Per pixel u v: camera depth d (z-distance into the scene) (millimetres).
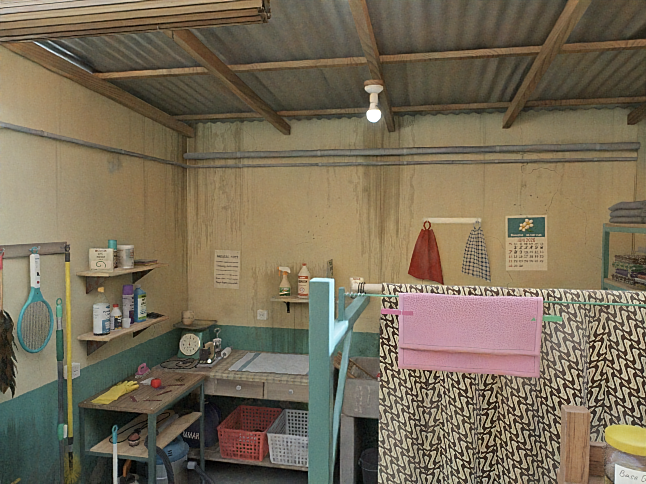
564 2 1908
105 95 2817
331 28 2158
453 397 1419
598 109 3249
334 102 3250
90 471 2791
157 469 2900
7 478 2235
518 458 1383
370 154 3497
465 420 1402
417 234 3522
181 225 3785
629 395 1323
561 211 3321
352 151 3511
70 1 783
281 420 3555
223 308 3850
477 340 1057
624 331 1328
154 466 2618
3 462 2212
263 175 3740
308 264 3696
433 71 2649
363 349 3635
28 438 2350
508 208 3390
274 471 3522
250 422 3841
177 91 3064
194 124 3839
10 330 2128
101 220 2855
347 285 3641
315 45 2363
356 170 3594
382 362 1476
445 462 1454
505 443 1407
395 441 1472
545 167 3331
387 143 3541
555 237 3335
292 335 3743
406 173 3521
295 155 3605
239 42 2322
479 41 2286
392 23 2123
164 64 2623
